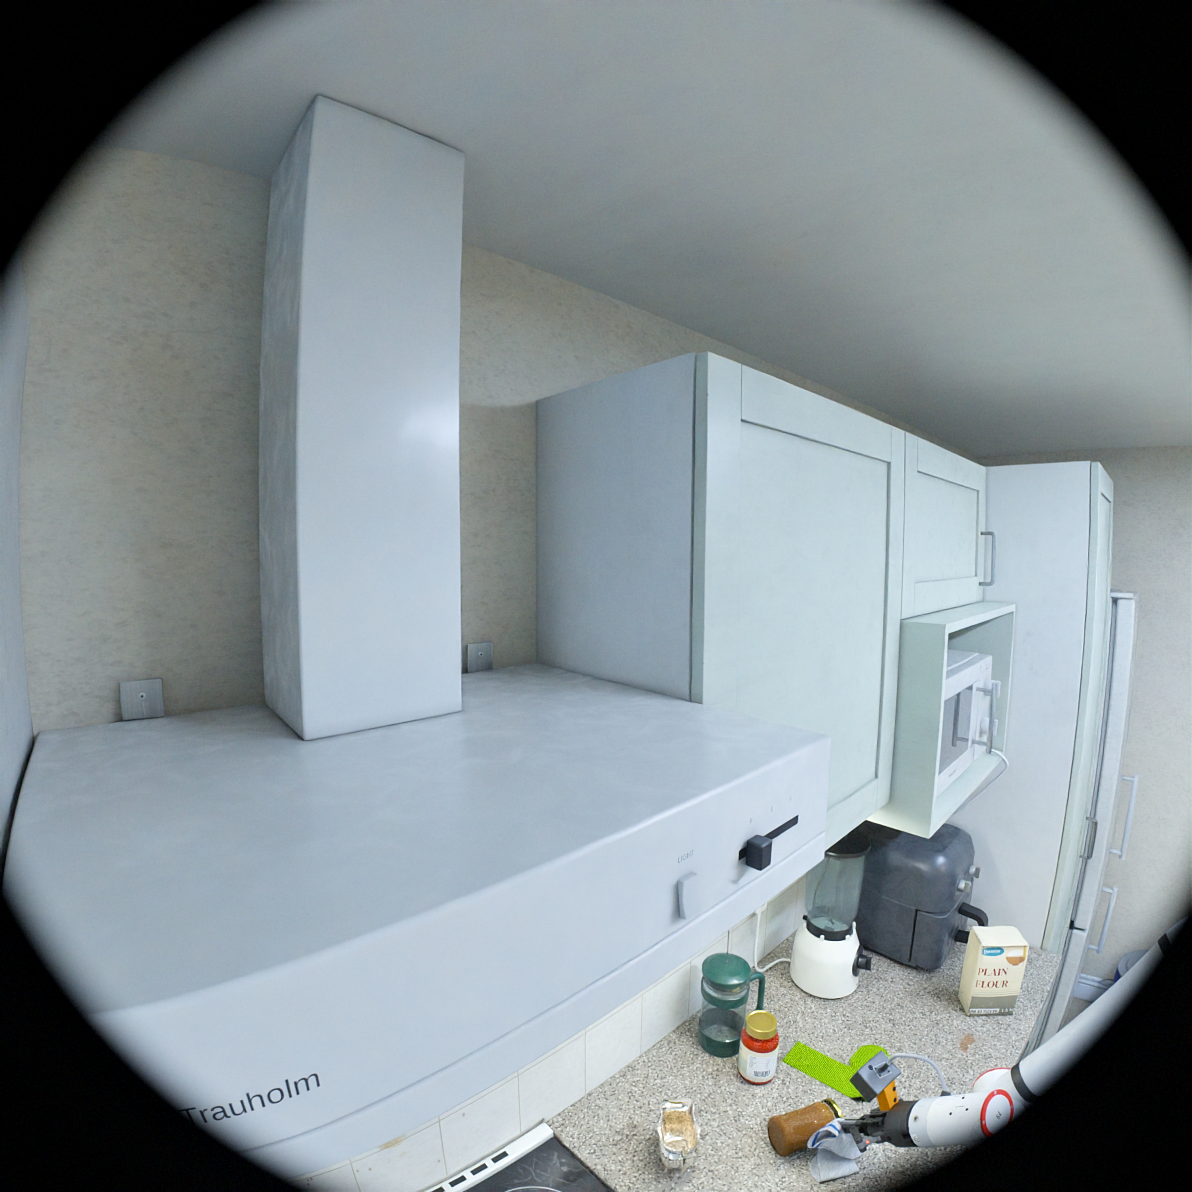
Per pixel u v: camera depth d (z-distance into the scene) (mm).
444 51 436
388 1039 252
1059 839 1319
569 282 902
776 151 572
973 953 1155
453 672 602
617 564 751
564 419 821
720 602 672
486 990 289
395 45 424
